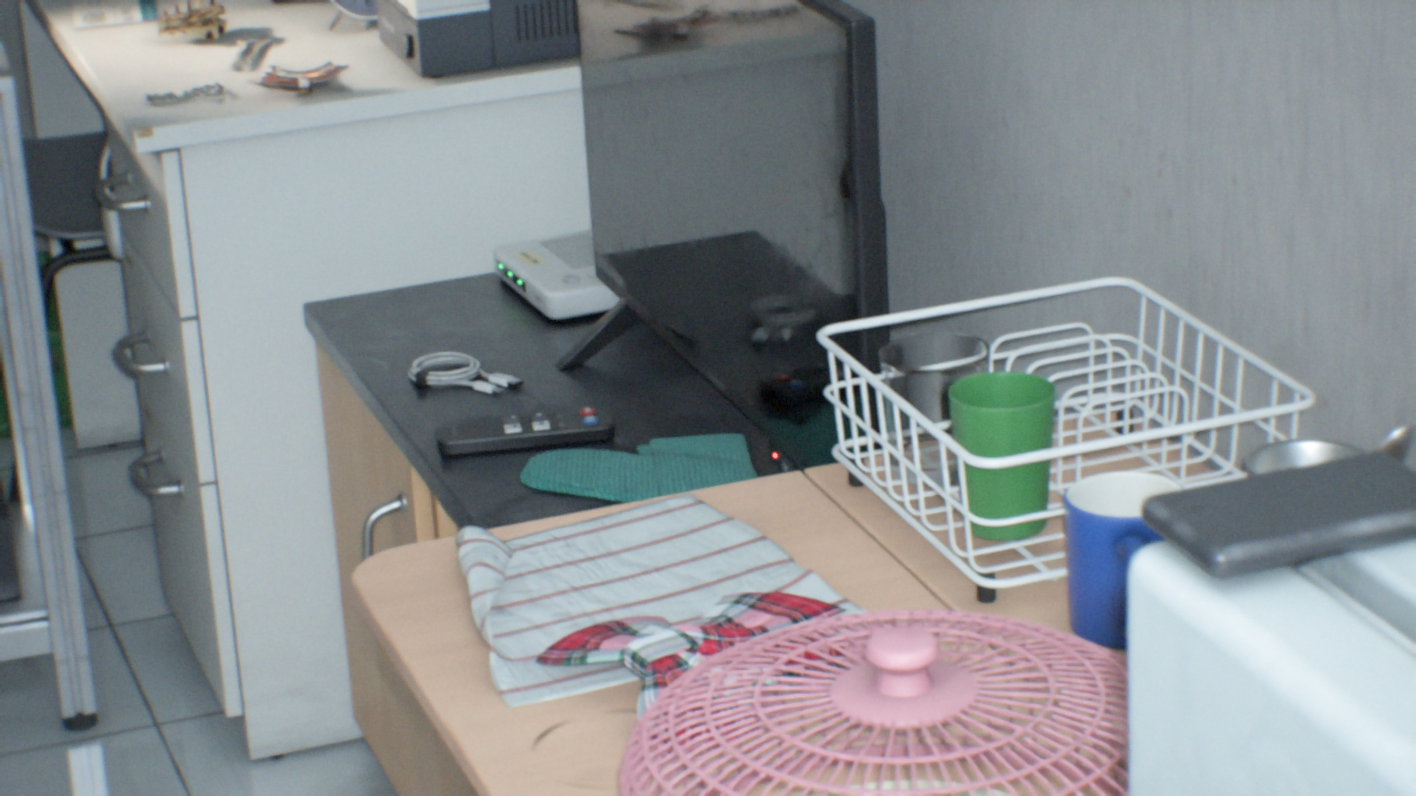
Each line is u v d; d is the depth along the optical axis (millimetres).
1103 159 2506
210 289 3420
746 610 2145
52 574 3644
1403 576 1107
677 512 2351
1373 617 1115
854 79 2491
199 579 3614
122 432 4560
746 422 3011
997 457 2186
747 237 2790
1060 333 2640
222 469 3491
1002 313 2747
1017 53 2627
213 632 3581
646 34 2964
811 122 2591
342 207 3441
